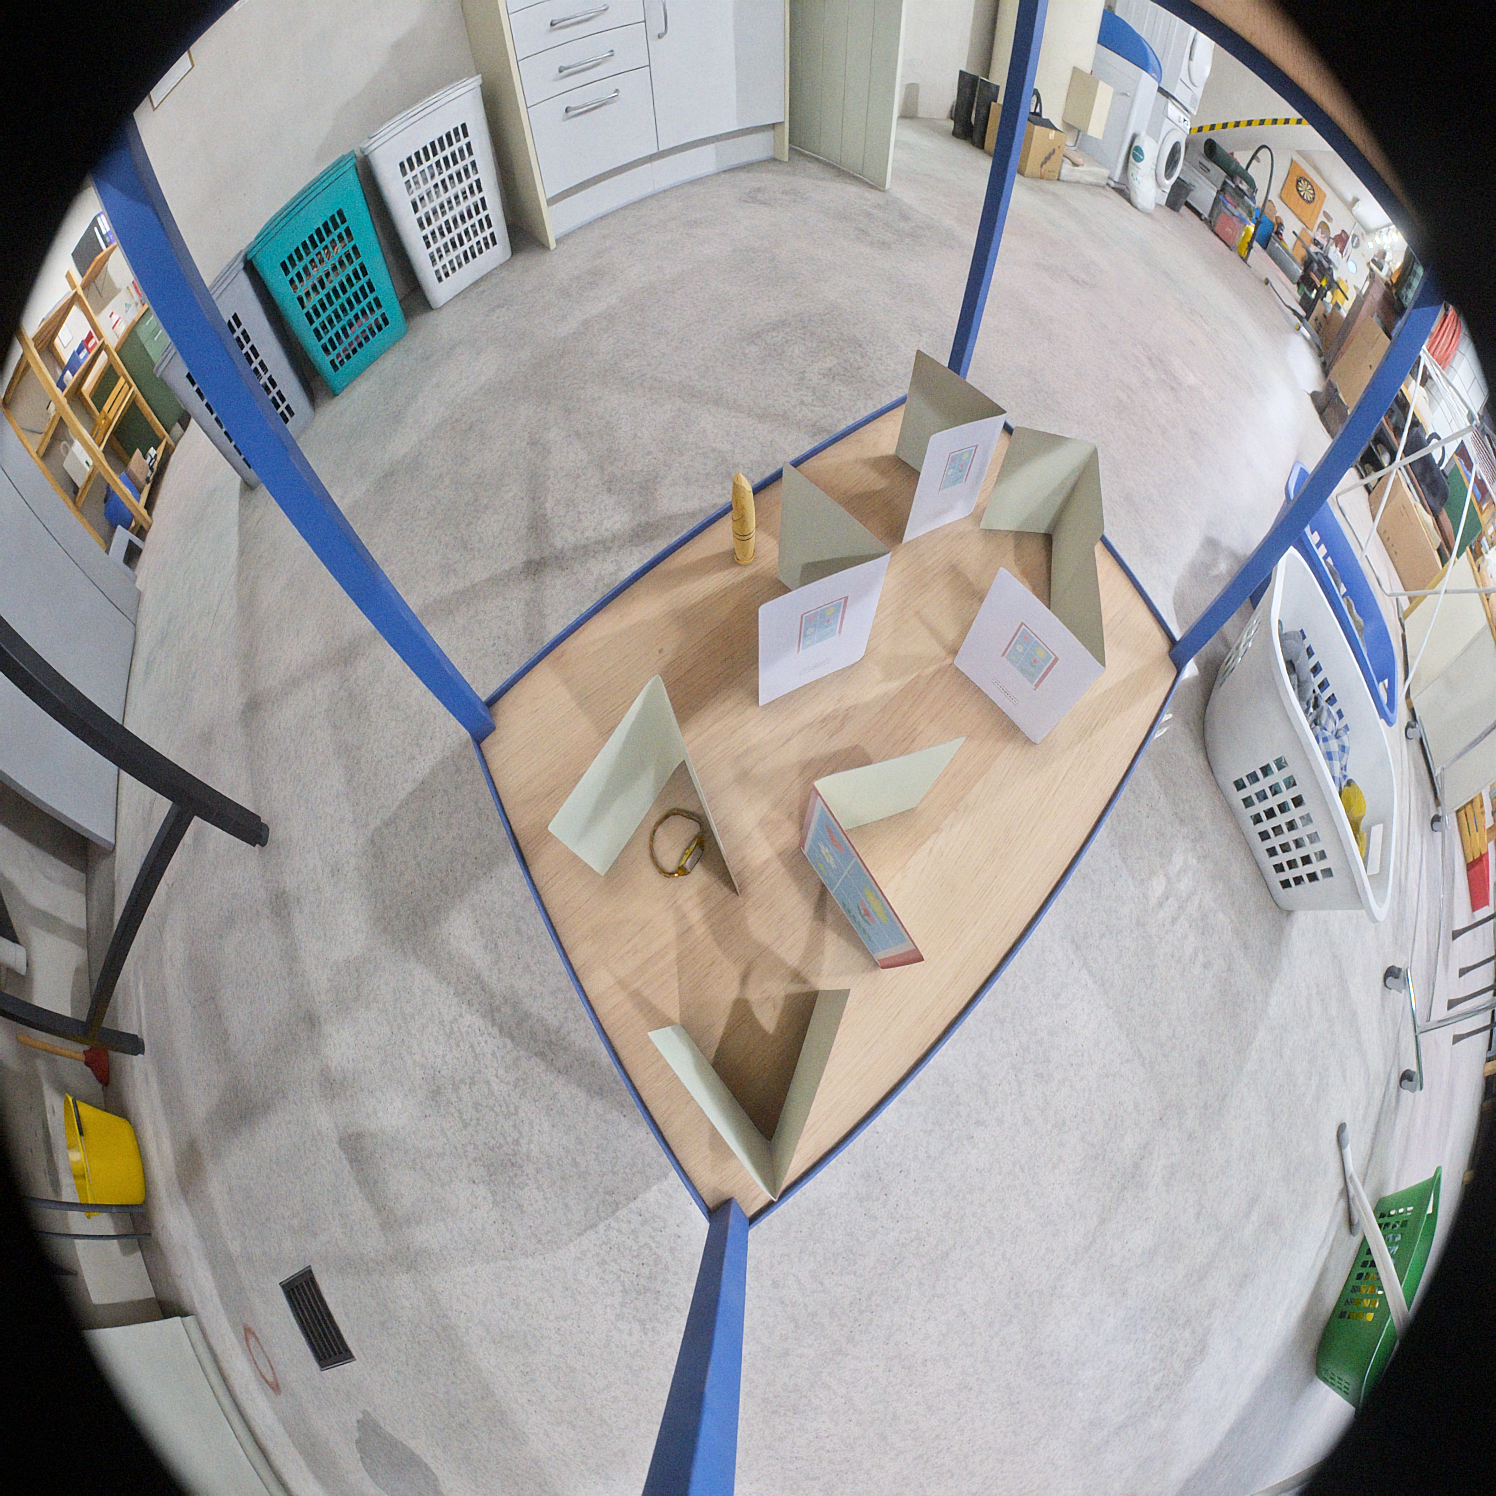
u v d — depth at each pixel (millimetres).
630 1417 425
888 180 1228
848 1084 412
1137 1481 251
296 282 723
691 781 496
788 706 514
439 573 808
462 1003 601
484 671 742
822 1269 496
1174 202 1900
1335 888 399
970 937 443
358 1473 292
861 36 858
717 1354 174
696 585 559
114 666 769
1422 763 589
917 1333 456
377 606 319
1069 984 580
